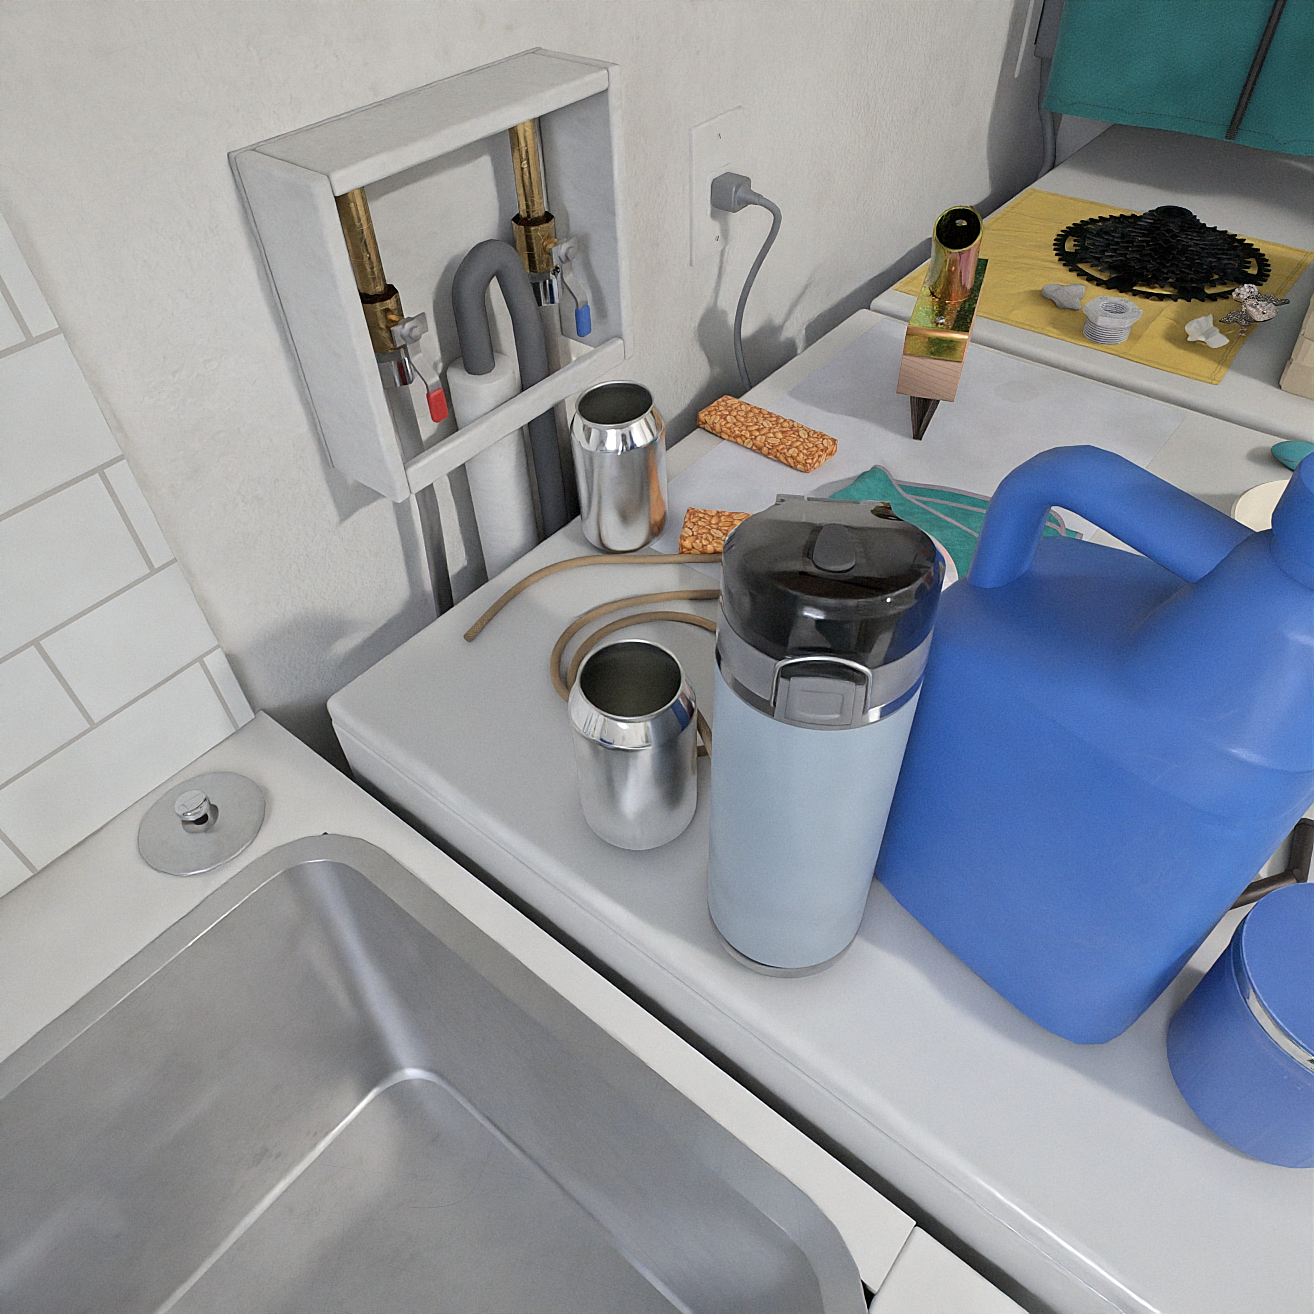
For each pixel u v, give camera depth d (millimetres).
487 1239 727
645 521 700
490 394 678
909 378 771
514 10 617
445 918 584
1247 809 323
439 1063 793
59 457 513
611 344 726
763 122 869
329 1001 709
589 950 576
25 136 445
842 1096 460
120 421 537
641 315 855
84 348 505
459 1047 708
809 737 347
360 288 584
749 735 362
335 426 619
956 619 397
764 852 407
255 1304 703
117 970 567
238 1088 669
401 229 617
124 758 629
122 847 629
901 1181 474
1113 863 369
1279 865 526
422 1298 702
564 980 556
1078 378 879
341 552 705
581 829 556
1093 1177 422
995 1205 422
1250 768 316
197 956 587
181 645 625
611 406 700
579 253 711
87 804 623
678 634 665
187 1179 667
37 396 491
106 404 527
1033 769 378
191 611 619
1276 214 1113
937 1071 455
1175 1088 447
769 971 478
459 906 592
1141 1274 396
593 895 528
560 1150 682
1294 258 1032
